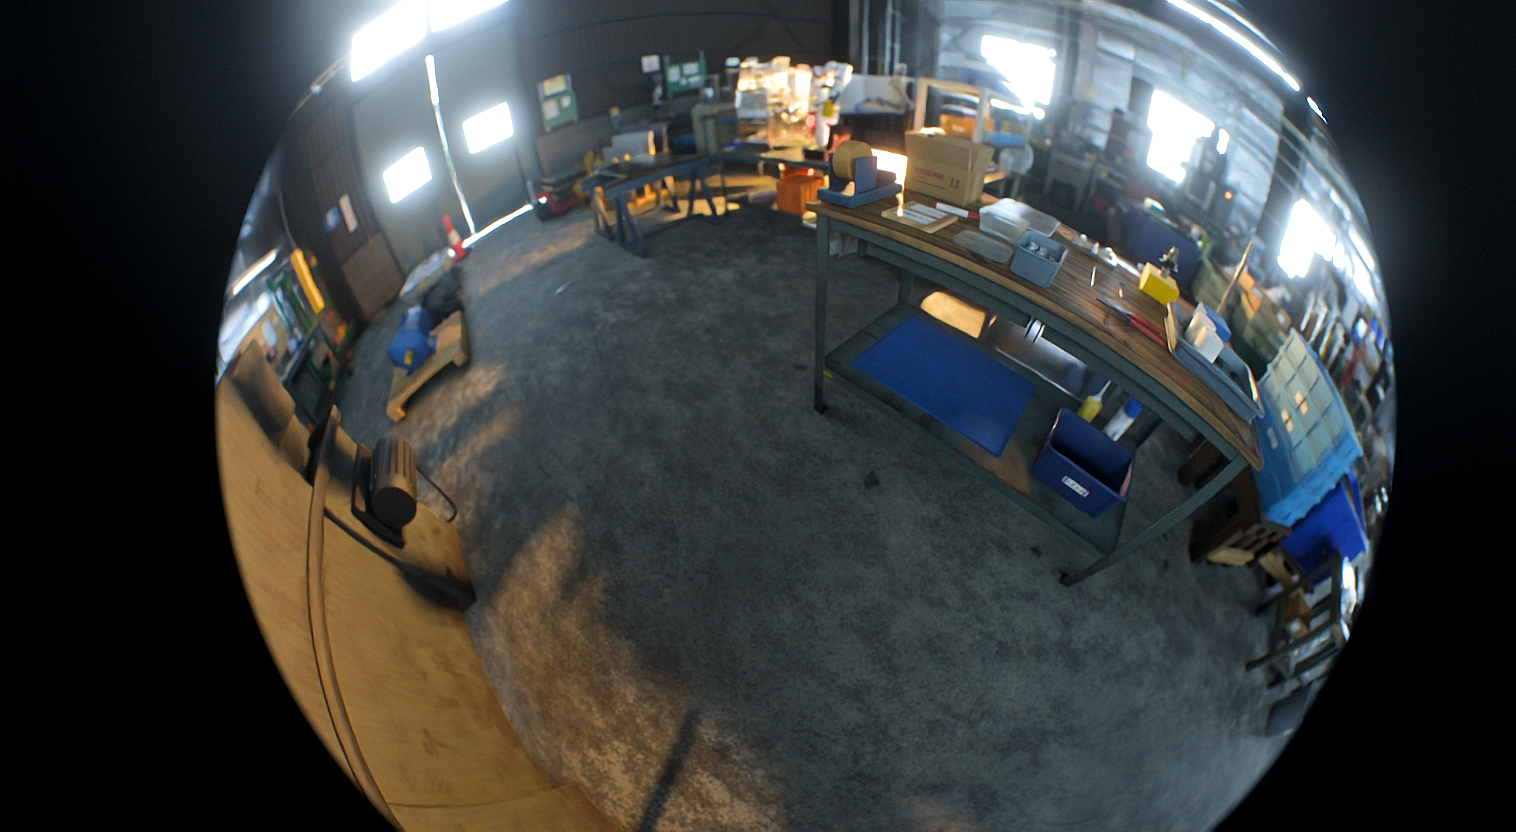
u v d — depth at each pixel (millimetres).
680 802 532
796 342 1743
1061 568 979
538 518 1115
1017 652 817
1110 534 794
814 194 2424
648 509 1173
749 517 1164
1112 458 867
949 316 1900
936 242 687
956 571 1020
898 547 1087
